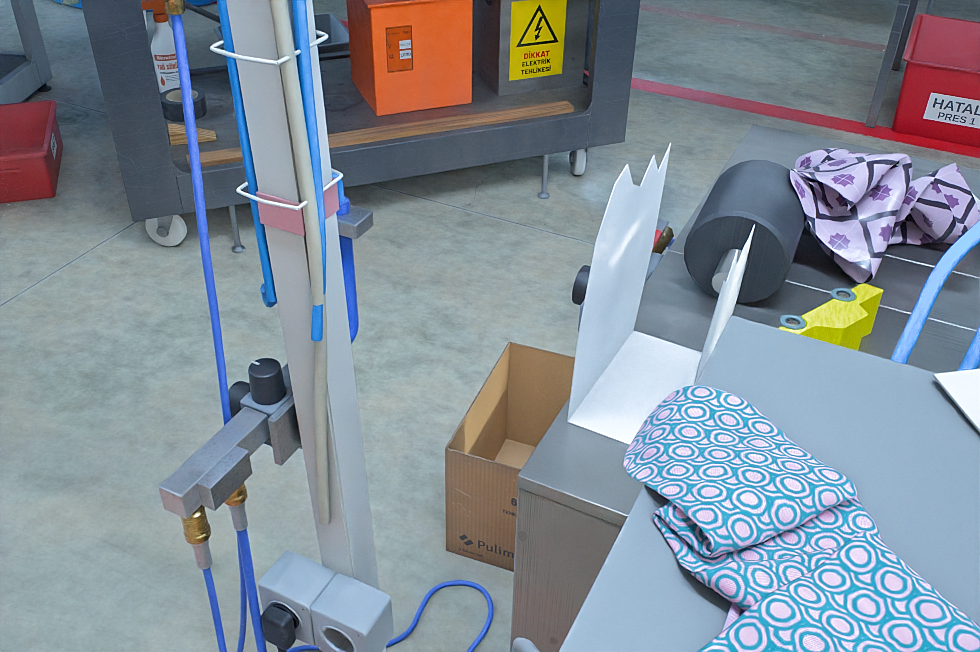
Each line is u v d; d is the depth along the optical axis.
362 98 2.598
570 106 2.525
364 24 2.424
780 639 0.362
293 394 0.919
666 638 0.376
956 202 0.902
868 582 0.385
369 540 1.079
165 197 2.214
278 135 0.733
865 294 0.767
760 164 0.851
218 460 0.878
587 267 0.925
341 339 0.889
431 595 1.538
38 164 2.511
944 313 0.822
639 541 0.416
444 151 2.418
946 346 0.783
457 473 1.495
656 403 0.717
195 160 0.752
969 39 3.186
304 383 0.900
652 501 0.435
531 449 1.815
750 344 0.533
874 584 0.384
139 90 2.055
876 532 0.420
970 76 2.821
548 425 1.777
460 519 1.556
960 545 0.417
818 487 0.425
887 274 0.870
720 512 0.408
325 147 0.774
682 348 0.773
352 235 0.957
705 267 0.819
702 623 0.382
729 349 0.529
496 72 2.601
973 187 1.011
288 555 1.093
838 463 0.457
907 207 0.869
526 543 0.691
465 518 1.550
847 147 1.085
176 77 2.566
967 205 0.900
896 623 0.370
